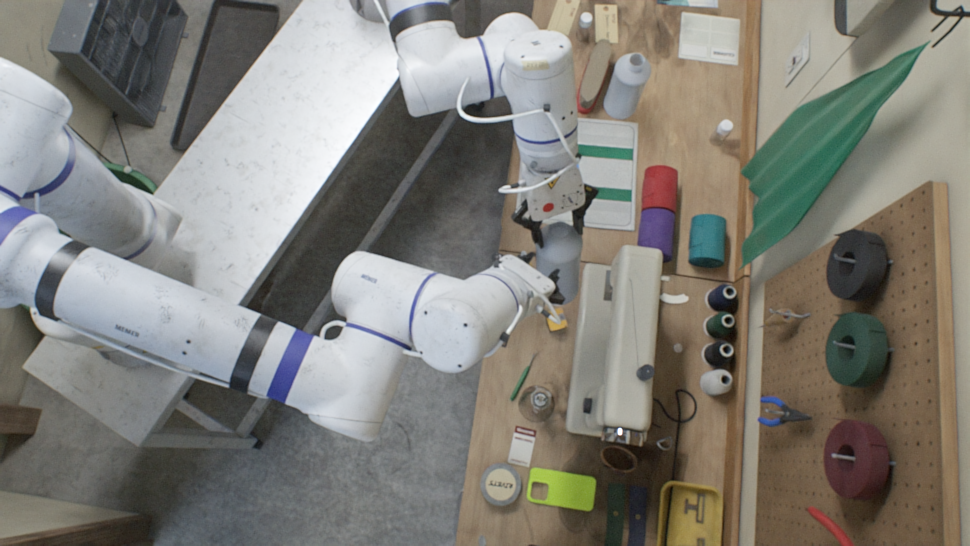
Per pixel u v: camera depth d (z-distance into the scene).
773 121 1.587
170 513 2.272
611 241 1.687
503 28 1.094
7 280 0.811
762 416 1.340
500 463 1.516
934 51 0.964
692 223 1.653
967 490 0.774
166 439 1.642
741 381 1.522
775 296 1.360
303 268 2.504
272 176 1.710
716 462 1.542
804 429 1.150
